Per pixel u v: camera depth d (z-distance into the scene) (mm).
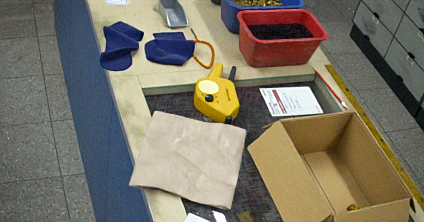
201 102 1350
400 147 2801
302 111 1439
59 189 2244
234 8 1562
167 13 1654
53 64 2806
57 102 2611
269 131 1199
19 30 2965
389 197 1161
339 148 1333
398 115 2994
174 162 1218
